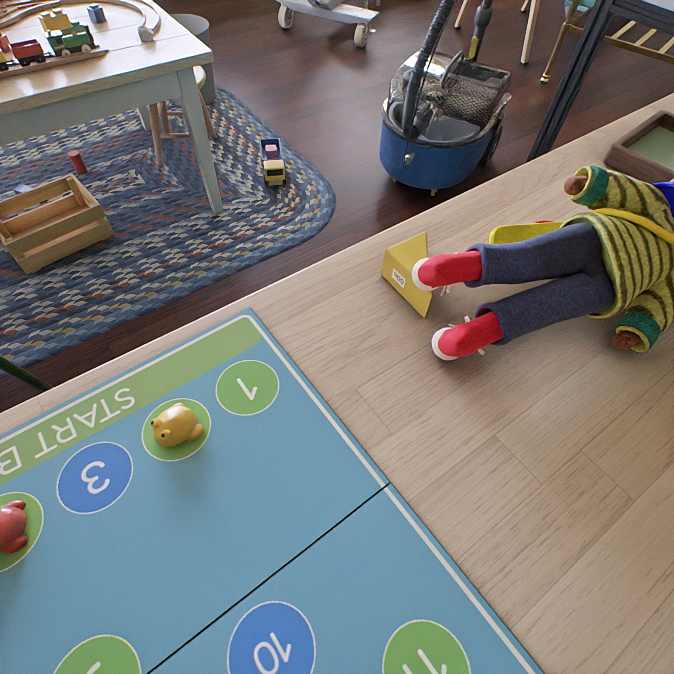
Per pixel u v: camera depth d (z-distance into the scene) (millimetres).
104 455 289
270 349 341
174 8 2749
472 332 305
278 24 2651
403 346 350
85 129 1916
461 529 271
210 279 1424
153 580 248
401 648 233
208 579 249
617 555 265
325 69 2324
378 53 2457
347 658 230
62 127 1131
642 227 329
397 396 323
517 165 1859
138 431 299
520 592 252
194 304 1367
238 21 2660
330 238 1561
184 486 278
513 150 1925
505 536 269
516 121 2070
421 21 2745
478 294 385
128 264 1453
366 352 345
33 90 1021
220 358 335
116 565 251
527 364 343
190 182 1718
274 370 330
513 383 333
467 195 466
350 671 226
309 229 1578
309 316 365
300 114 2049
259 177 1751
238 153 1842
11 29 1211
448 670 228
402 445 301
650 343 335
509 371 339
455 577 253
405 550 261
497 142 1816
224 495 276
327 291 381
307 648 232
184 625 236
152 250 1493
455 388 329
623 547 268
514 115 2102
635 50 1973
